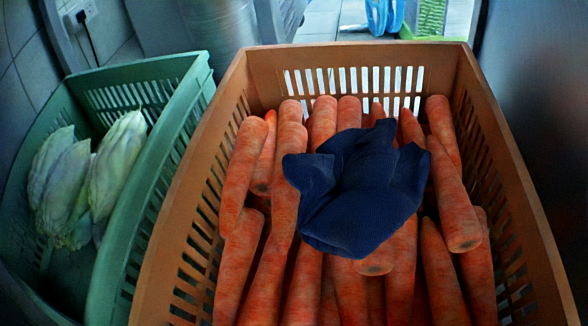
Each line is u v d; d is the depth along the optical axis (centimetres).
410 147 44.7
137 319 18.8
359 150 39.8
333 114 50.6
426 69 54.1
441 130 47.6
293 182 34.1
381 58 52.1
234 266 31.9
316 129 47.8
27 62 37.6
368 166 35.6
